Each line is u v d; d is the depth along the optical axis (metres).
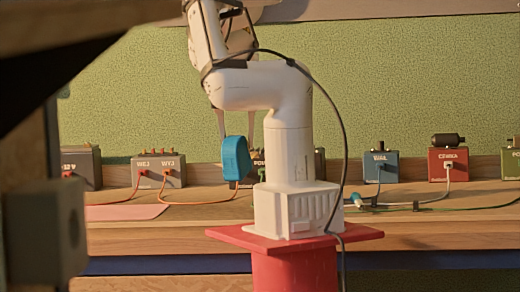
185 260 2.538
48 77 1.193
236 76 2.211
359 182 2.978
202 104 3.086
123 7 1.023
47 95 1.195
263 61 2.246
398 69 3.018
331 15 3.006
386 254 2.486
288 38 3.041
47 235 1.241
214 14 2.262
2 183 1.255
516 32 2.974
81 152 3.009
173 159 2.993
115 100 3.112
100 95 3.115
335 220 2.248
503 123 3.003
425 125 3.026
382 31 3.012
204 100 3.084
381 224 2.546
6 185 1.266
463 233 2.442
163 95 3.095
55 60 1.190
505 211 2.556
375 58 3.021
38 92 1.196
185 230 2.575
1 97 1.201
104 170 3.080
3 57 1.196
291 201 2.206
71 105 3.127
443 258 2.473
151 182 3.006
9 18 0.762
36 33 0.808
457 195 2.755
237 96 2.212
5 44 0.752
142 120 3.109
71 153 3.011
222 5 2.310
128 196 2.931
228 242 2.271
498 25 2.977
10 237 1.248
